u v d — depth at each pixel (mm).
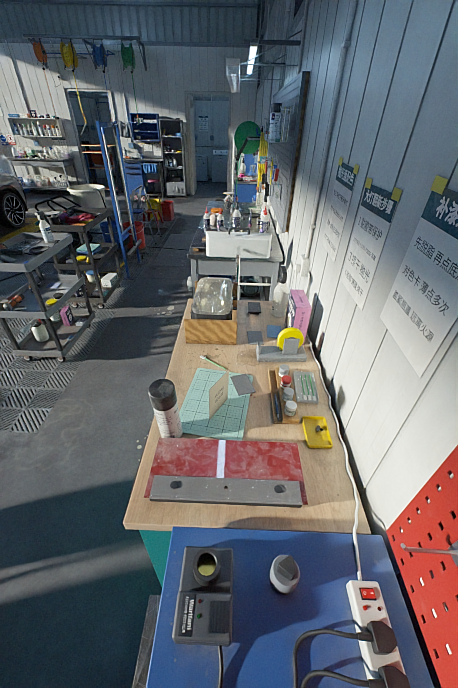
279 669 486
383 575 591
